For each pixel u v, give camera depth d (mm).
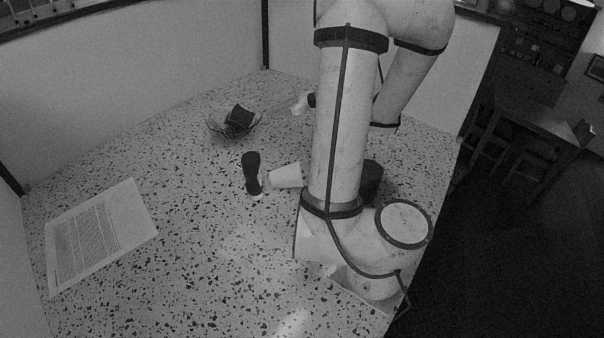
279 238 652
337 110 318
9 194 585
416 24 299
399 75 458
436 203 763
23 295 371
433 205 756
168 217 676
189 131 1009
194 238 632
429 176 861
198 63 1181
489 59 804
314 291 547
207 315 486
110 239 597
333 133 330
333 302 528
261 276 568
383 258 422
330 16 303
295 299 530
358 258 426
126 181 772
